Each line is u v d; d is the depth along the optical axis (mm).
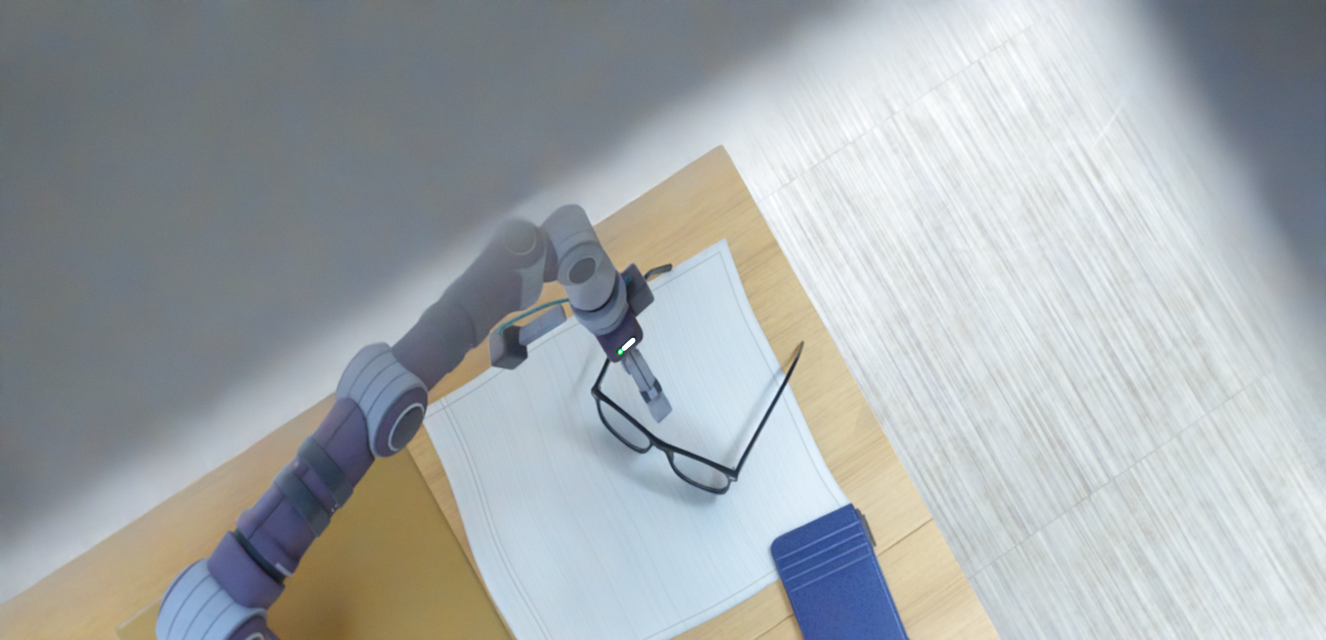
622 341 2907
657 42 155
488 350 3126
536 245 161
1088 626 4016
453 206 155
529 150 155
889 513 3070
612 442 3093
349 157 147
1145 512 4070
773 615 3033
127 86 134
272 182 145
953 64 4291
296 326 154
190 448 156
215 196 143
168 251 144
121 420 151
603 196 162
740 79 162
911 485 3080
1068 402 4121
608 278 2864
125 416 151
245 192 144
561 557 3050
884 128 4257
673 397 3109
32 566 155
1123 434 4107
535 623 3028
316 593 3038
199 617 2716
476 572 3046
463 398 3108
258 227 147
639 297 2913
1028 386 4129
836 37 164
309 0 138
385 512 3067
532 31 149
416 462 3085
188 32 134
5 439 147
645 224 3175
